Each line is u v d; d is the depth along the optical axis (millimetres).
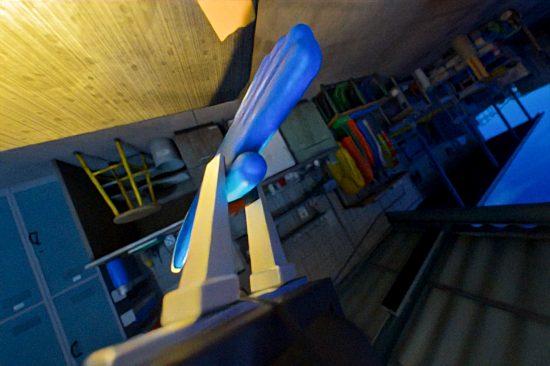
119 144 1233
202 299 58
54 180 1231
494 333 1163
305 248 2205
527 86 6273
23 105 140
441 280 1664
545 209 1380
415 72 3323
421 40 2266
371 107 2339
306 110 2031
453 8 1913
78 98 156
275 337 57
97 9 113
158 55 156
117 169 1572
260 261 112
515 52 5784
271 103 104
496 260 1540
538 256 1370
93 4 110
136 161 1604
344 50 1624
